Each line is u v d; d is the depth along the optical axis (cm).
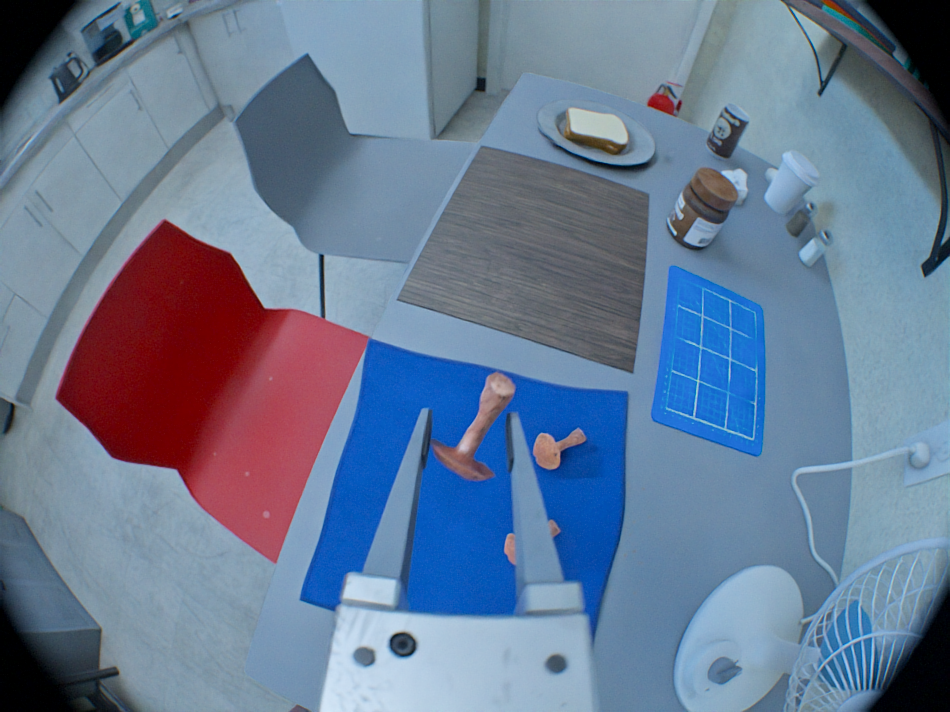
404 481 15.3
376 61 124.3
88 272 134.6
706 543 34.0
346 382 69.6
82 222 116.2
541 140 59.7
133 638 72.7
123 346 43.5
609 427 39.2
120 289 40.7
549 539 13.0
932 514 17.1
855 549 29.4
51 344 117.4
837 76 40.1
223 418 65.1
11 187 61.8
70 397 33.5
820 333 45.7
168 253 46.5
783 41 60.3
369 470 37.0
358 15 103.7
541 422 39.5
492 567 33.4
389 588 10.7
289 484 62.0
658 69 146.6
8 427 96.1
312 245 80.7
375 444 38.1
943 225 17.9
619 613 31.3
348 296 130.7
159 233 43.3
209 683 71.9
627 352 42.9
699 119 144.3
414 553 33.8
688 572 32.7
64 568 76.8
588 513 35.6
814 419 39.7
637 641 29.8
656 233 51.4
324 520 34.5
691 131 66.2
